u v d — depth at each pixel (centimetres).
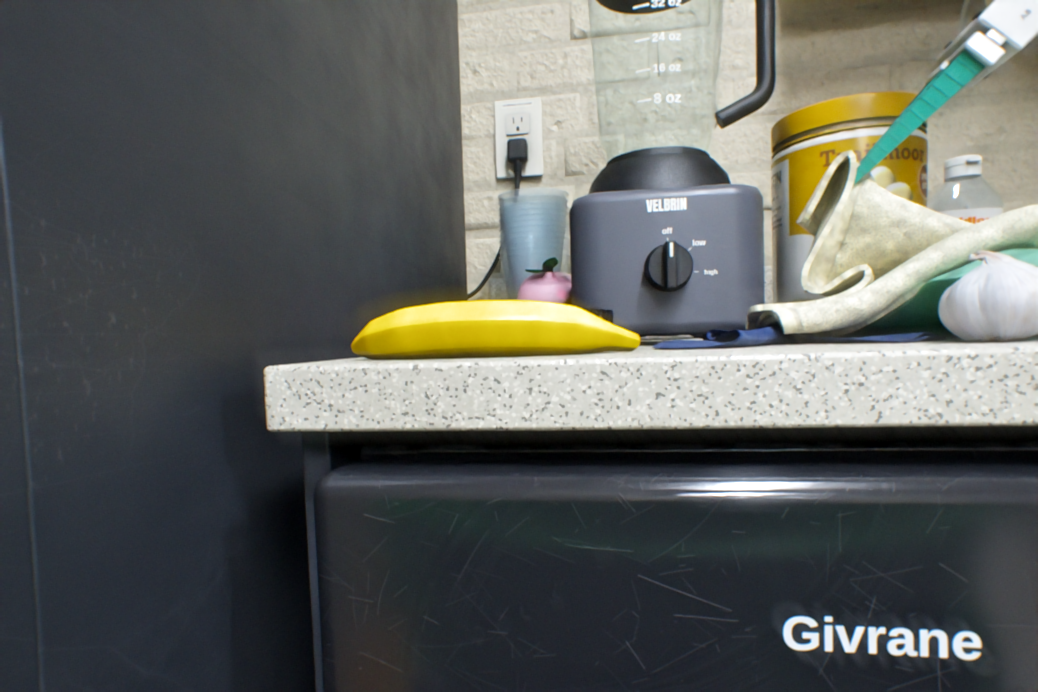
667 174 53.7
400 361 33.6
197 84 32.1
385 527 29.8
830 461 29.5
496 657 29.2
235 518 34.4
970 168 75.3
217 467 32.9
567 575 28.5
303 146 43.2
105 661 25.5
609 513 28.0
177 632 29.6
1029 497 25.3
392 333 35.3
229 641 33.5
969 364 26.6
